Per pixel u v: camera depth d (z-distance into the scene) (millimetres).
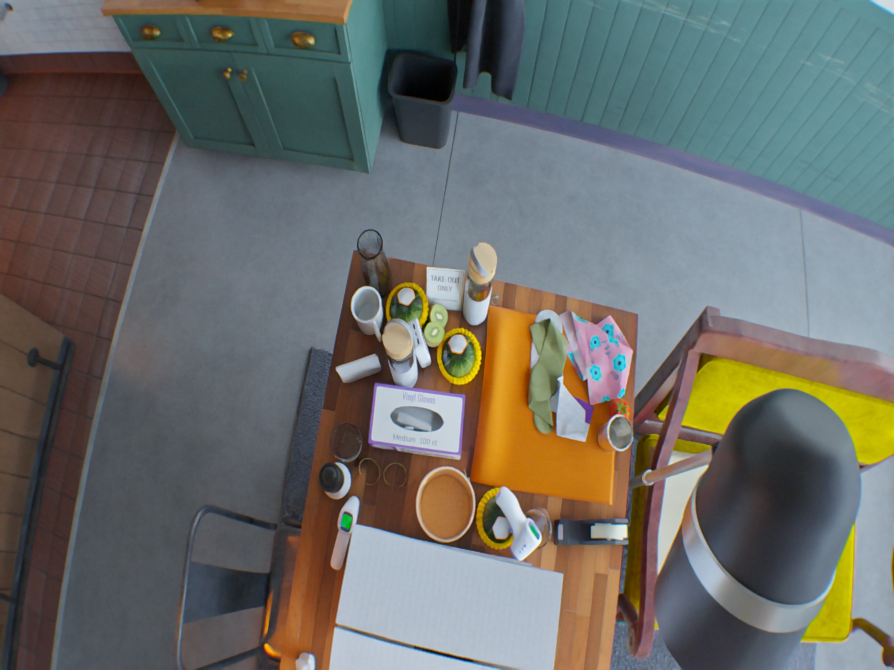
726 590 721
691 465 1077
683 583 817
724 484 737
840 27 1522
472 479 1337
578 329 1426
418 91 2365
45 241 2312
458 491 1332
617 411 1344
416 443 1294
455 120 2486
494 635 741
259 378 2171
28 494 1929
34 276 2266
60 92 2543
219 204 2362
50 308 2227
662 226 2380
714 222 2396
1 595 1677
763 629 695
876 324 2299
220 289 2262
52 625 1882
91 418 2109
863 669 1895
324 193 2380
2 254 2294
